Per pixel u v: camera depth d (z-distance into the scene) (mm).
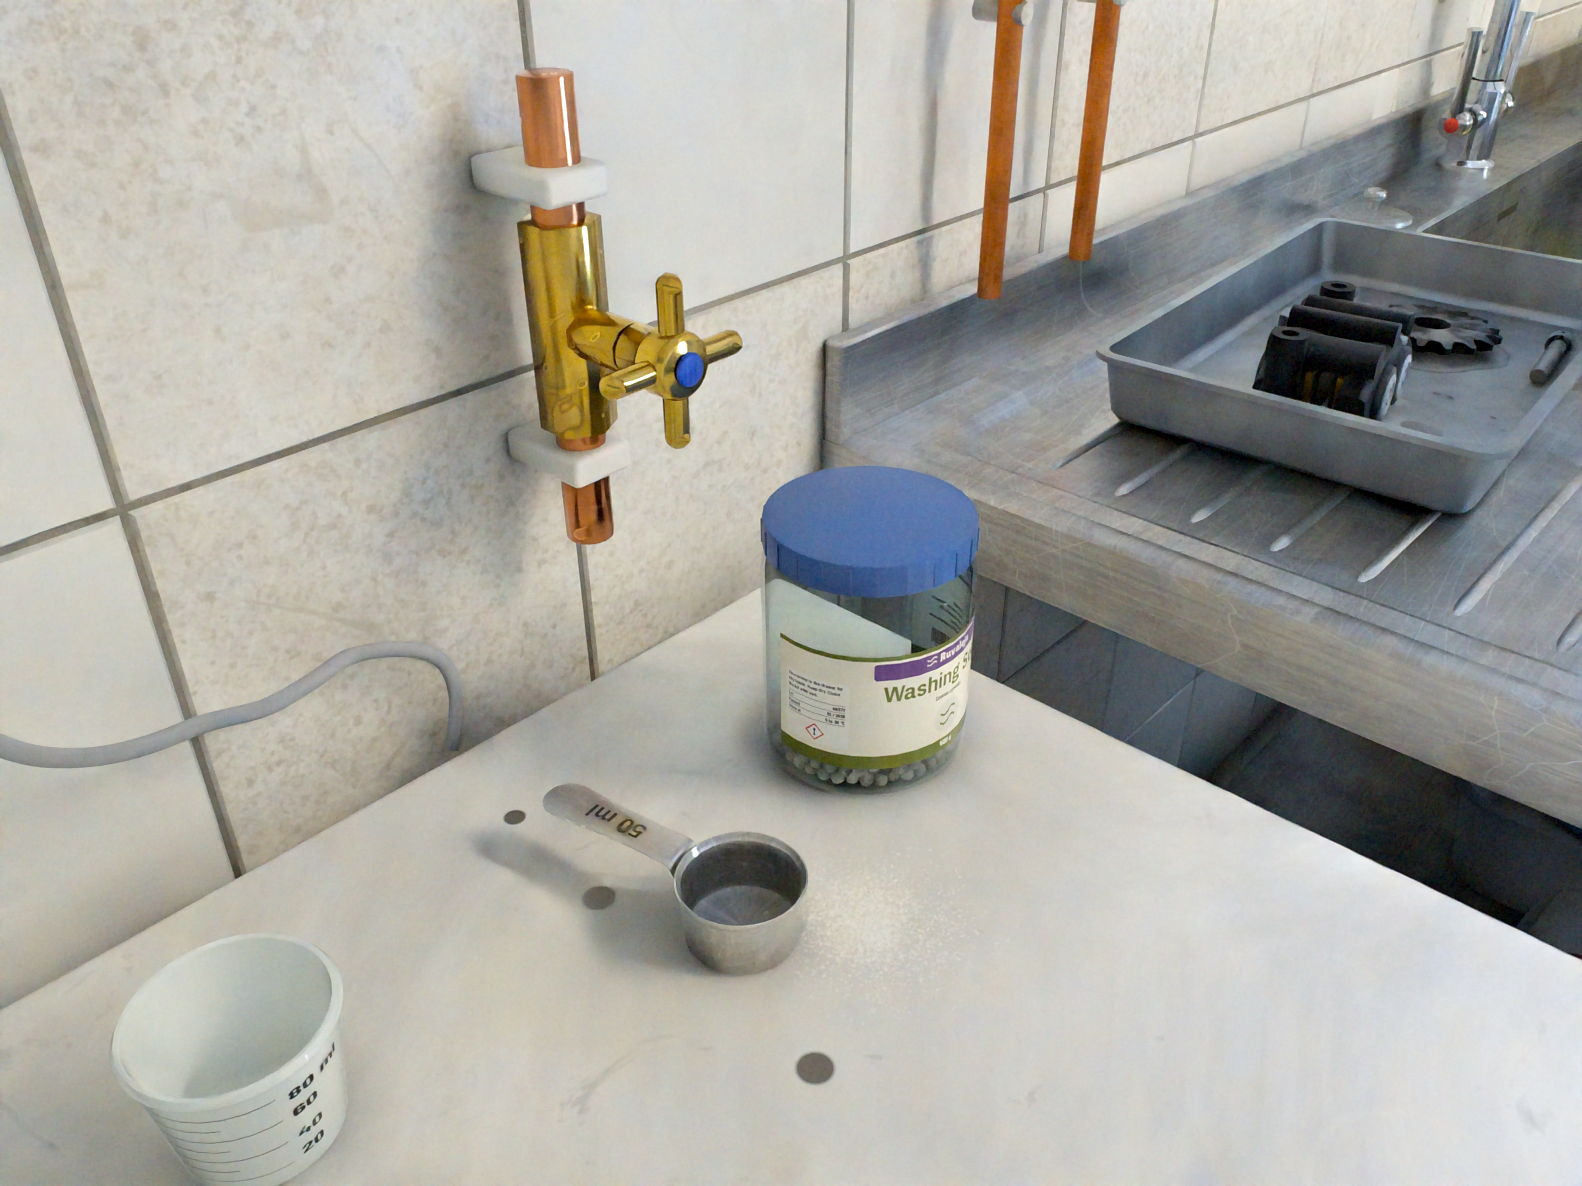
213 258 455
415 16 478
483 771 573
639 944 486
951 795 557
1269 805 1524
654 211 598
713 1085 432
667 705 614
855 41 656
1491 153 1336
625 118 566
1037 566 679
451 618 595
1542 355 832
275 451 500
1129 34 843
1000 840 533
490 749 586
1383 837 1476
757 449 715
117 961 480
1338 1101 426
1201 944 484
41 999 465
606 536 585
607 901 505
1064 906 501
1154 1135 415
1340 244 989
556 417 547
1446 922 493
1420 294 961
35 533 444
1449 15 1253
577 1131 418
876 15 660
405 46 480
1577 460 736
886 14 666
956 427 765
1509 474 721
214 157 443
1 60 387
